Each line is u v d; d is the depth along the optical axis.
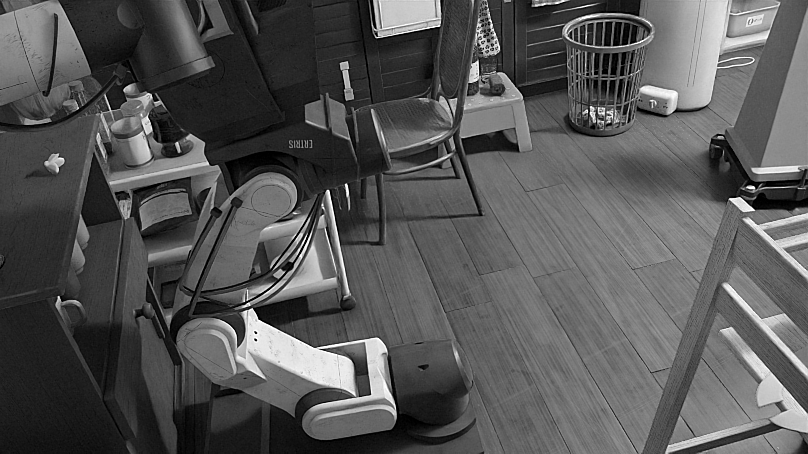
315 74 1.077
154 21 0.835
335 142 1.188
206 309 1.362
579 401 1.890
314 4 2.711
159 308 1.917
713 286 1.275
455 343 1.625
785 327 1.339
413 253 2.442
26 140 1.531
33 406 1.267
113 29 0.818
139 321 1.591
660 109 2.963
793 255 2.245
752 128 2.424
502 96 2.775
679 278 2.215
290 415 1.735
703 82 2.900
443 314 2.196
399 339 2.132
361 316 2.225
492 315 2.171
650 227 2.423
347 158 1.209
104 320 1.455
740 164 2.493
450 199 2.668
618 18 2.878
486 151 2.905
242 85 1.059
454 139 2.361
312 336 2.178
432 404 1.595
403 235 2.526
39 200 1.334
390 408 1.552
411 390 1.572
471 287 2.278
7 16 0.791
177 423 1.882
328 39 2.802
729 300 1.244
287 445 1.667
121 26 0.821
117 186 1.812
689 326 1.362
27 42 0.783
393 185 2.780
